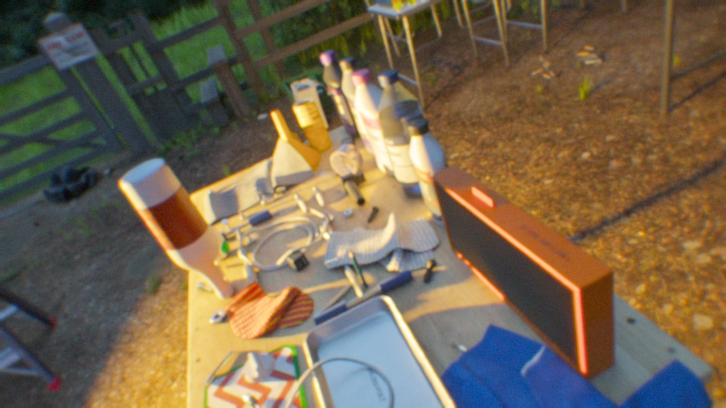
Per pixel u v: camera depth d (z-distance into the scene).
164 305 2.370
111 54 4.362
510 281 0.586
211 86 4.851
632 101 2.459
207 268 0.790
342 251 0.816
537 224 0.511
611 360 0.499
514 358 0.549
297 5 4.630
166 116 4.791
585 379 0.497
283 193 1.119
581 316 0.443
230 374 0.687
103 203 3.869
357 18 4.869
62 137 6.534
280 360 0.677
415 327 0.645
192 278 0.945
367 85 0.938
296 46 4.810
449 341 0.607
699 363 0.480
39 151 6.091
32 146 6.507
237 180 1.279
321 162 1.190
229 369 0.700
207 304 0.854
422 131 0.727
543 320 0.545
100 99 4.466
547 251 0.473
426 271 0.714
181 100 4.744
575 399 0.478
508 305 0.618
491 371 0.534
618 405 0.473
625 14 3.445
